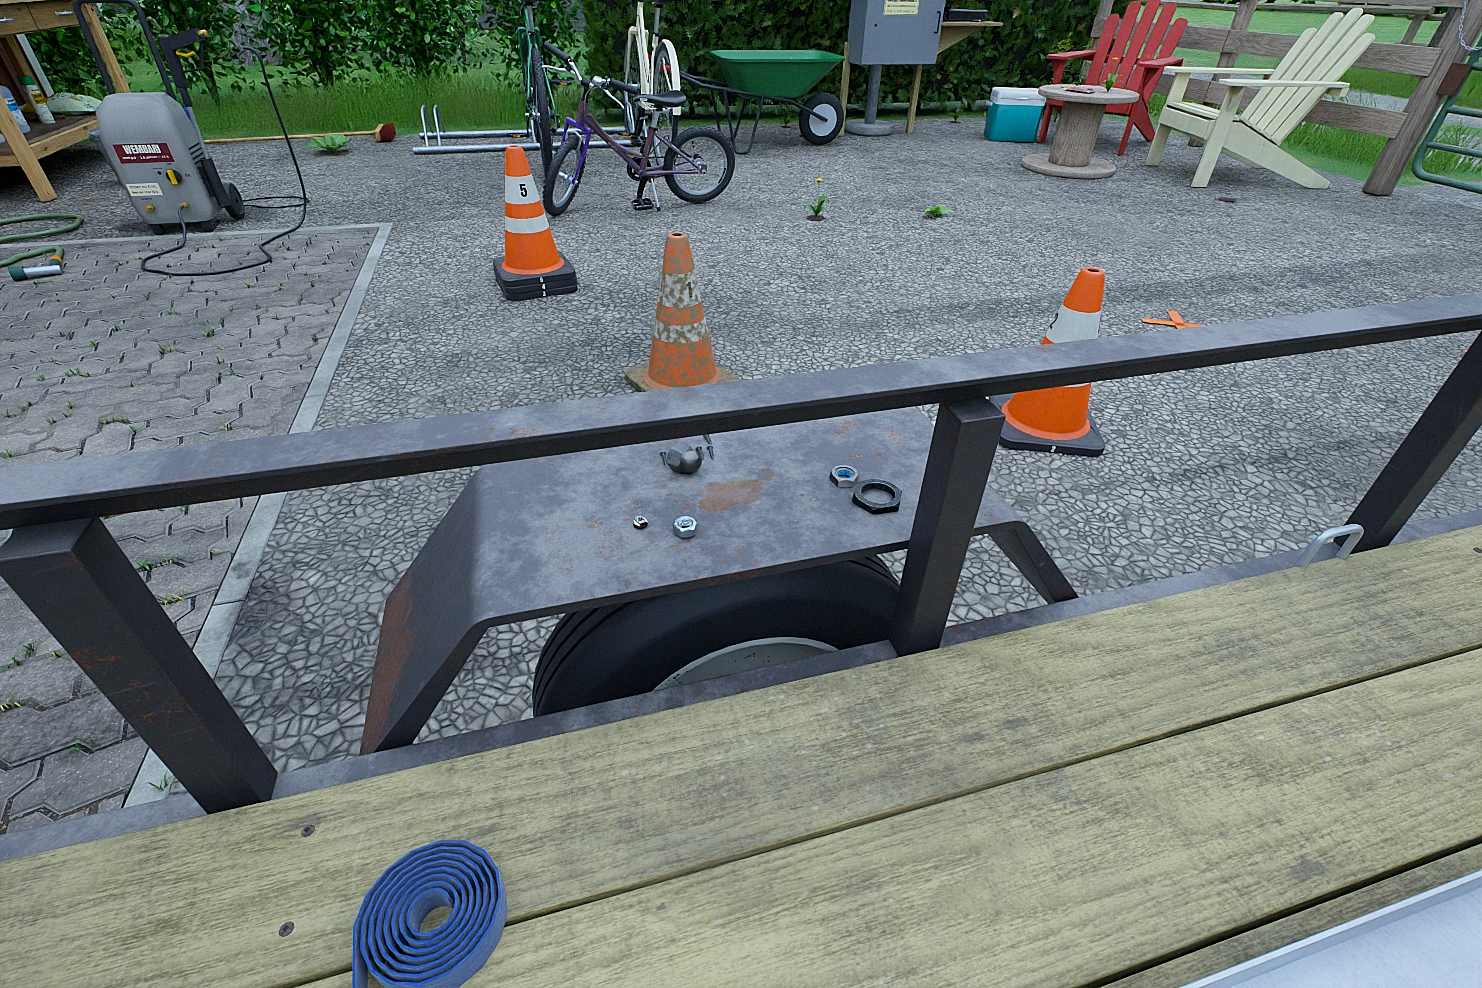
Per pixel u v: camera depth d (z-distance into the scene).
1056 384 0.579
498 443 0.429
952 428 0.547
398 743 0.626
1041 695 0.638
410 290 2.715
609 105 5.597
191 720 0.495
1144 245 3.361
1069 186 4.277
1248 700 0.638
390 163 4.406
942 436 0.564
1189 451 1.899
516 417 0.450
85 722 1.157
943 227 3.547
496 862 0.510
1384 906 0.499
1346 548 0.792
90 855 0.508
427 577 0.720
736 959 0.464
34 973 0.449
